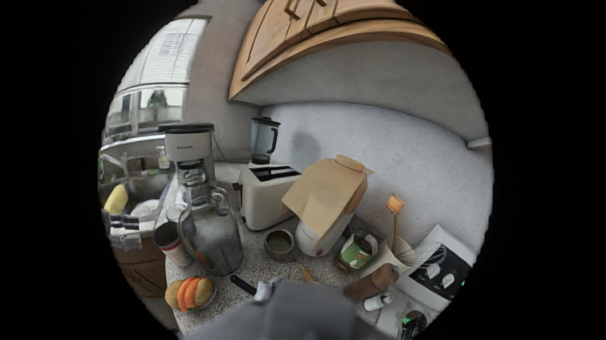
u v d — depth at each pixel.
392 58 0.076
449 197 0.134
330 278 0.230
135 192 0.255
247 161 0.915
